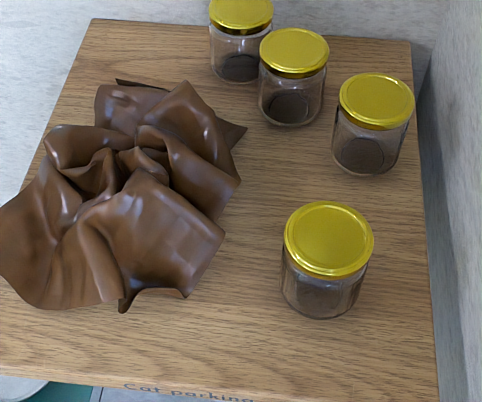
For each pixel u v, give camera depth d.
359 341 0.513
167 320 0.524
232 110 0.677
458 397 0.536
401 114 0.552
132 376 0.494
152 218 0.505
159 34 0.757
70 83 0.703
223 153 0.593
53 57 0.843
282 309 0.530
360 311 0.529
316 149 0.642
